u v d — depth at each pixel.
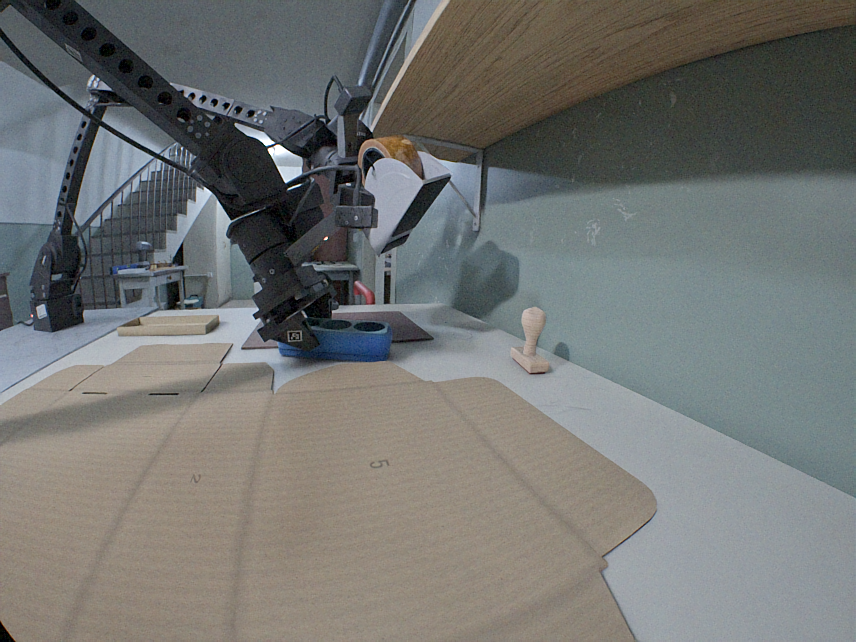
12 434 0.082
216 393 0.225
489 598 0.087
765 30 0.100
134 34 0.834
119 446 0.127
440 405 0.249
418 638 0.070
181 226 2.445
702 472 0.147
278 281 0.298
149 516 0.091
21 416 0.101
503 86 0.329
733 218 0.190
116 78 0.134
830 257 0.113
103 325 0.409
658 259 0.272
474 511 0.136
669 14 0.139
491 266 0.591
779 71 0.113
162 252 2.085
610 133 0.307
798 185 0.129
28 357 0.211
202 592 0.067
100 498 0.085
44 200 1.099
